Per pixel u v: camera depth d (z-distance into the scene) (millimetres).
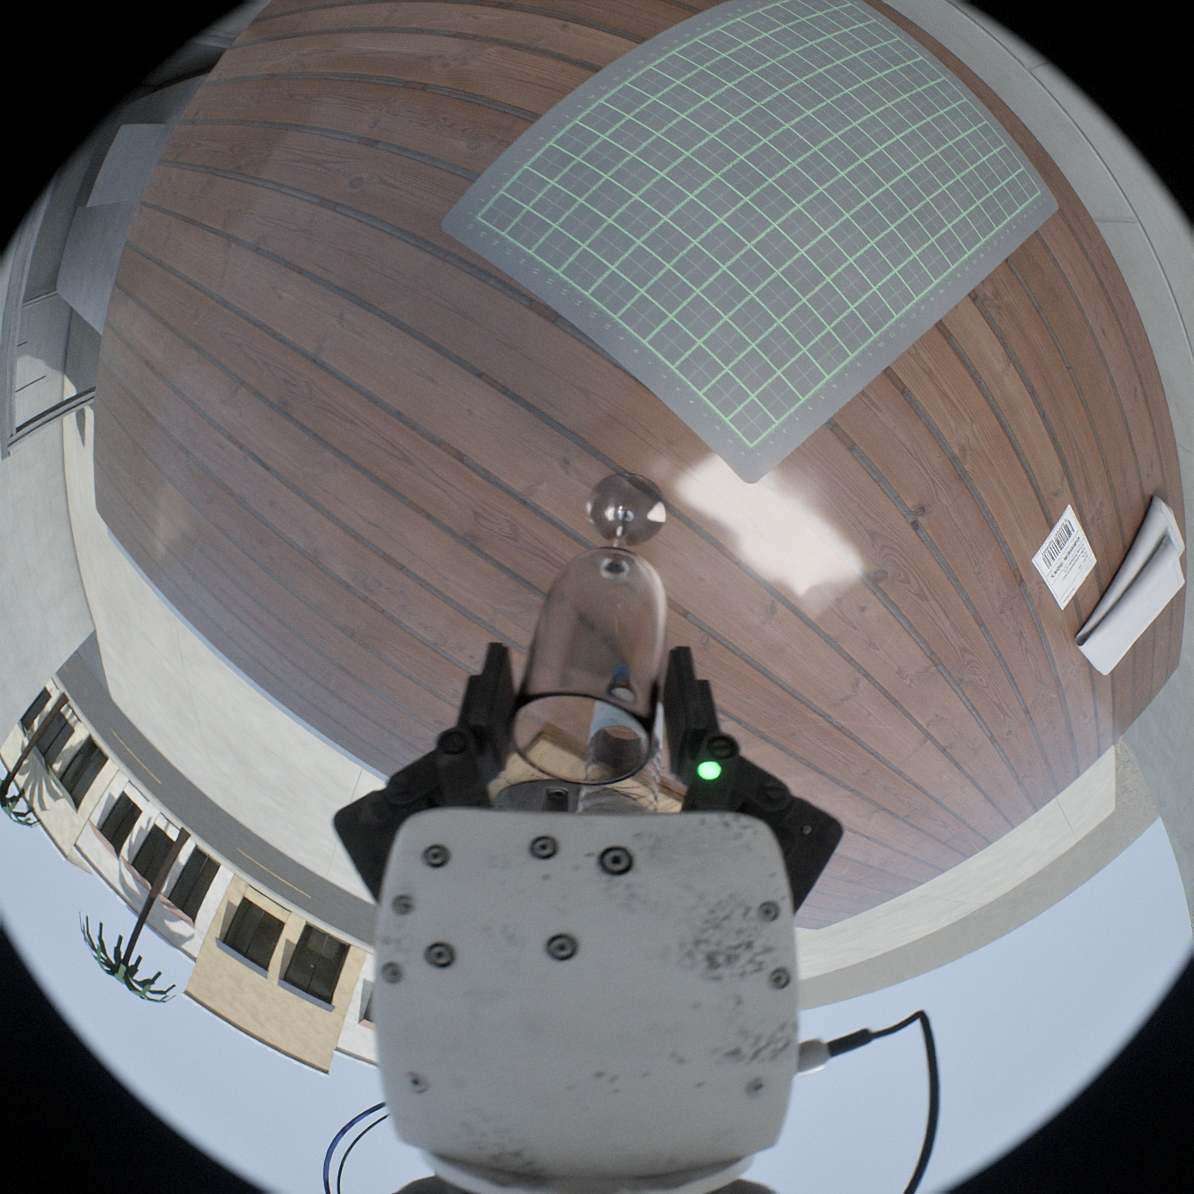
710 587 364
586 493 334
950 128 113
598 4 100
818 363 258
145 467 359
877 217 188
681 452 309
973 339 219
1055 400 218
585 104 170
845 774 477
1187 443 176
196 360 284
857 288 223
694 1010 60
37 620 1330
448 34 115
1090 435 219
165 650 2014
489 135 188
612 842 97
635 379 286
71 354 863
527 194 216
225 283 242
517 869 89
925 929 3458
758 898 83
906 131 133
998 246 165
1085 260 127
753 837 98
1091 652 310
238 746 2437
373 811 112
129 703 2958
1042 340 196
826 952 3636
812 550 335
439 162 200
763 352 261
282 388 304
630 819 103
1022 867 2575
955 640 359
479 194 216
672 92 158
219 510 381
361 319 272
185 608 486
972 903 3047
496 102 170
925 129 125
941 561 321
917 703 407
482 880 85
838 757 461
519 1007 60
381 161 195
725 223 216
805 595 357
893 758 457
